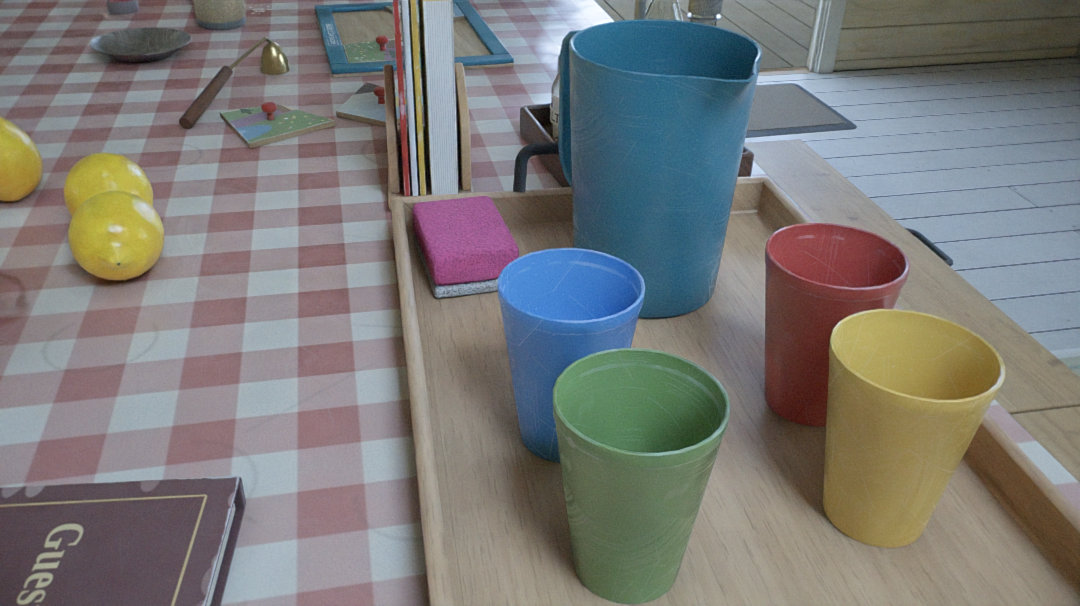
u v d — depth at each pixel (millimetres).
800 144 1740
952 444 434
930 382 484
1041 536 480
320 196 822
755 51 608
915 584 459
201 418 564
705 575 460
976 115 3173
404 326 591
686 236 618
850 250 559
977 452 526
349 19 1274
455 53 1159
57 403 573
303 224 777
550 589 451
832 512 487
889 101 3276
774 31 3981
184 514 466
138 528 458
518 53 1177
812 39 3520
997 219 2516
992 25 3582
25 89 1029
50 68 1089
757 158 1682
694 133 576
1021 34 3627
